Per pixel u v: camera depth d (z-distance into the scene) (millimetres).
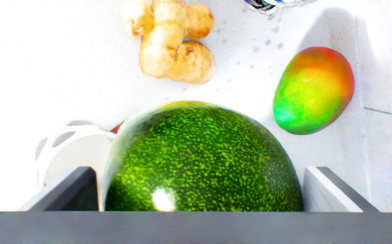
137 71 405
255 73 490
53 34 354
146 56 378
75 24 362
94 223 59
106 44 382
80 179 114
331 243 54
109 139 389
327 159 607
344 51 532
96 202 126
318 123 463
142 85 412
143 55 380
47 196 98
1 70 338
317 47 471
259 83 497
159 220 60
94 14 369
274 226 58
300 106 453
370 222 59
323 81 447
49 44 354
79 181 112
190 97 447
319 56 457
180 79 403
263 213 62
